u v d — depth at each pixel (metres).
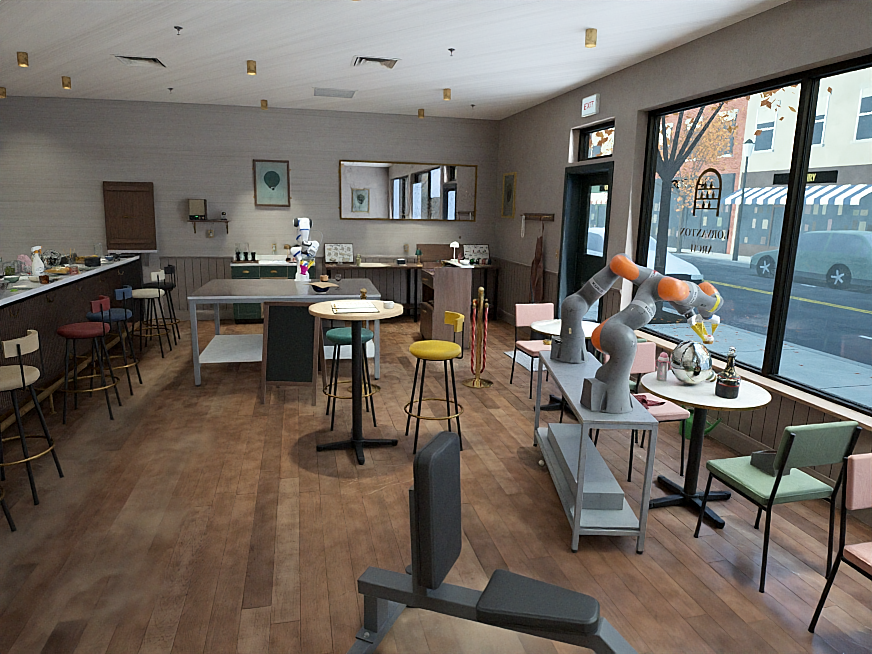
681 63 4.718
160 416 4.661
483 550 2.929
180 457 3.916
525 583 1.994
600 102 6.015
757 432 4.041
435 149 8.891
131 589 2.552
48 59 5.541
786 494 2.626
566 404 4.997
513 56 5.237
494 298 9.013
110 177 7.924
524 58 5.297
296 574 2.699
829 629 2.379
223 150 8.192
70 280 5.012
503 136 8.882
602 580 2.701
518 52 5.098
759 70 3.912
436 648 2.259
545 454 3.788
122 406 4.866
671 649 2.268
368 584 2.144
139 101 7.808
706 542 3.028
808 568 2.804
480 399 5.270
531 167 7.857
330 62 5.598
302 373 5.013
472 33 4.574
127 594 2.517
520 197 8.280
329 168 8.586
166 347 6.901
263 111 8.205
